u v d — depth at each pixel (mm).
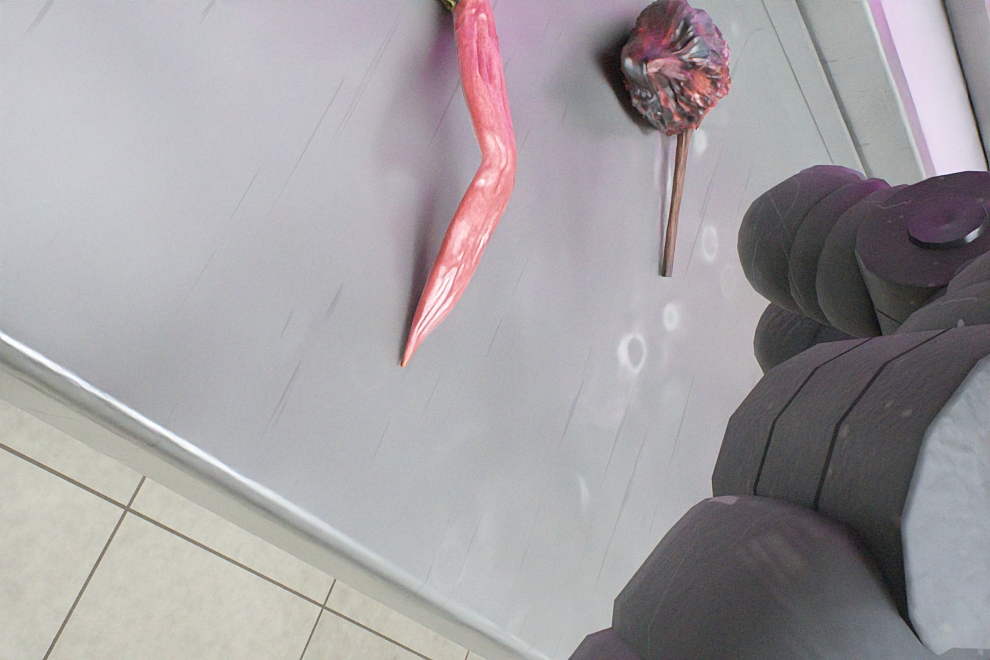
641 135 242
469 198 167
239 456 146
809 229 69
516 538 202
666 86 219
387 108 170
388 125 170
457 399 186
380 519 170
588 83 222
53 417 140
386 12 169
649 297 246
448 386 184
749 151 295
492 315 195
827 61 301
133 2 131
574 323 219
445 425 184
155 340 134
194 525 969
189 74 138
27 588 836
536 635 209
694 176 266
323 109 158
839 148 326
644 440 245
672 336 257
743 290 293
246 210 146
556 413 213
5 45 117
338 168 161
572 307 218
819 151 331
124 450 144
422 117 177
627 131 236
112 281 129
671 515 258
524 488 204
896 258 61
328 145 159
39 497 844
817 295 69
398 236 173
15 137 118
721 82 229
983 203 61
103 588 892
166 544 944
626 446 238
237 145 145
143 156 132
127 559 911
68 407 128
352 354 164
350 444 164
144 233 133
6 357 119
